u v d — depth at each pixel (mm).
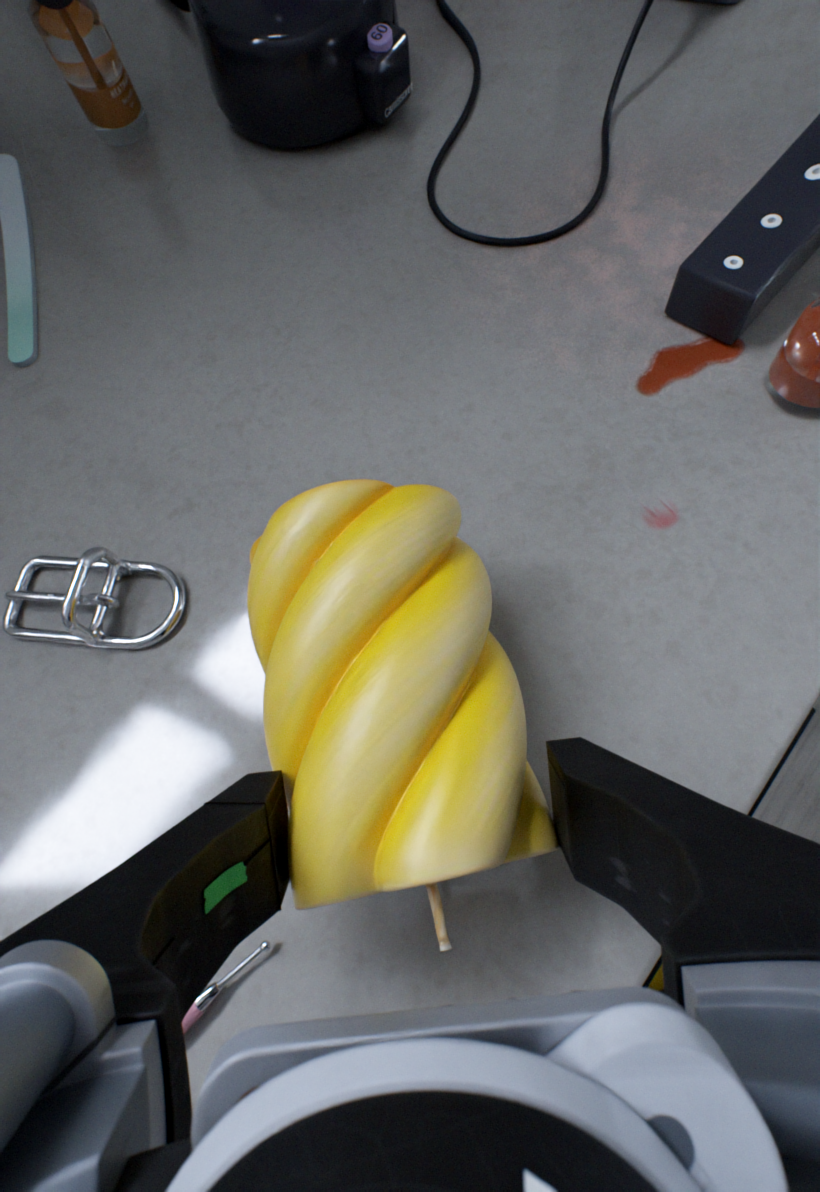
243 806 140
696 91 313
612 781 131
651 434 242
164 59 369
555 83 330
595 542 227
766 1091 68
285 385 270
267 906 139
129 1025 81
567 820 140
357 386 266
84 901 109
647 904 120
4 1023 72
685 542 223
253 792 147
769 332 255
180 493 254
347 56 304
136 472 260
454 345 269
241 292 295
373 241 300
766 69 310
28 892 200
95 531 251
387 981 180
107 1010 80
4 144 352
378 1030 61
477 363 264
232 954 187
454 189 308
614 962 176
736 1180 56
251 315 289
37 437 274
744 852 101
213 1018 181
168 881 113
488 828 134
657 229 284
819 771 878
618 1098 55
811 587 212
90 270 313
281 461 255
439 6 356
